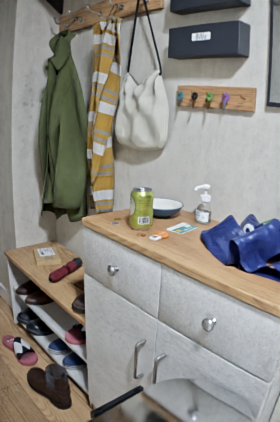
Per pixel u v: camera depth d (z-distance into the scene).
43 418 1.277
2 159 1.814
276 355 0.653
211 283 0.752
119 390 1.129
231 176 1.074
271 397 0.720
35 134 1.759
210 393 0.733
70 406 1.351
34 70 1.656
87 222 1.081
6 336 1.752
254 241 0.766
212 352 0.789
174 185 1.260
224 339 0.752
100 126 1.344
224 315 0.744
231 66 0.999
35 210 1.870
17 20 1.513
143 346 0.981
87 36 1.507
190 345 0.837
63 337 1.464
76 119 1.529
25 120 1.701
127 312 1.011
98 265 1.085
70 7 1.579
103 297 1.095
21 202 1.802
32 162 1.789
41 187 1.862
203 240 0.962
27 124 1.715
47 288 1.457
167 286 0.867
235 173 1.061
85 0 1.479
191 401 0.708
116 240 0.983
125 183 1.461
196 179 1.180
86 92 1.572
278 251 0.790
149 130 1.237
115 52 1.284
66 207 1.583
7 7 1.578
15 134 1.685
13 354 1.656
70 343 1.416
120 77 1.278
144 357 0.987
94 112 1.411
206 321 0.751
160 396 0.723
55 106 1.492
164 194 1.304
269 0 0.854
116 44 1.267
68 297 1.401
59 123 1.518
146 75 1.272
